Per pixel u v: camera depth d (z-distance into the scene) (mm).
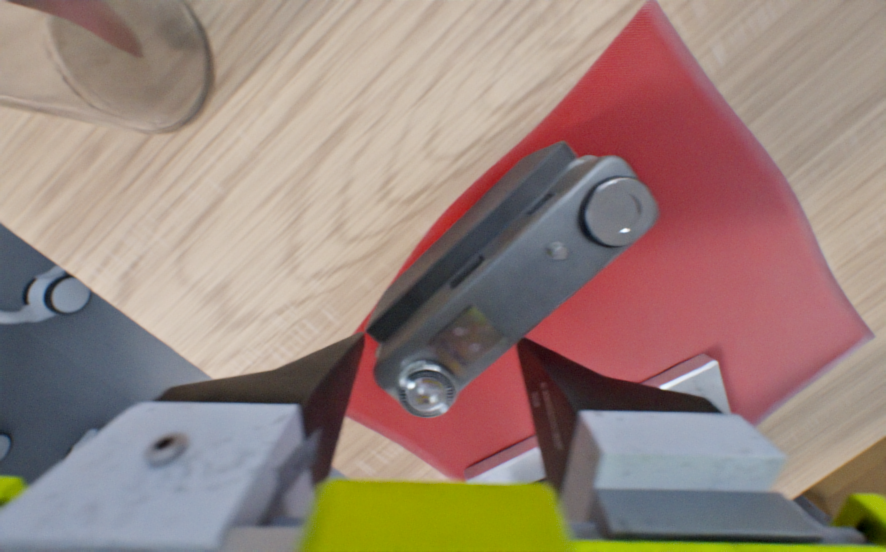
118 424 66
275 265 178
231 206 168
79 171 156
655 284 204
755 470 63
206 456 59
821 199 202
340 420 104
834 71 181
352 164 168
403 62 158
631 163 180
